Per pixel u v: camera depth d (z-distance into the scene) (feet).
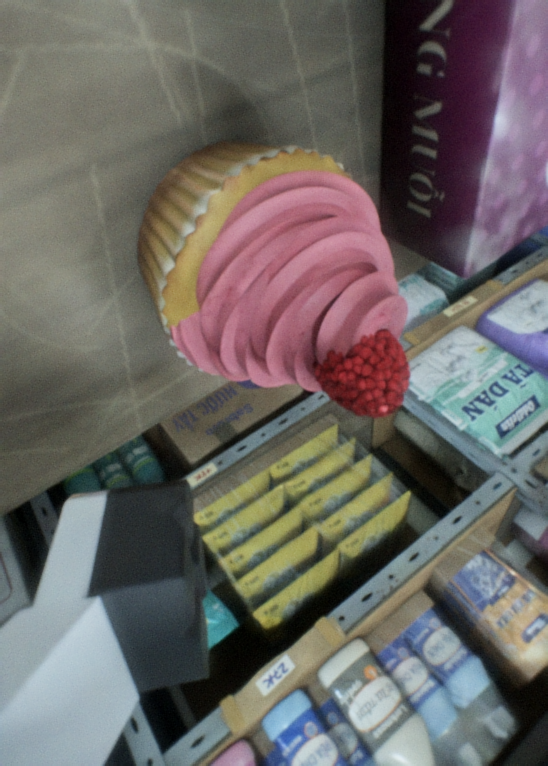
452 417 3.693
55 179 0.380
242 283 0.354
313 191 0.357
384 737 2.612
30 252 0.400
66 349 0.470
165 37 0.370
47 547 3.489
